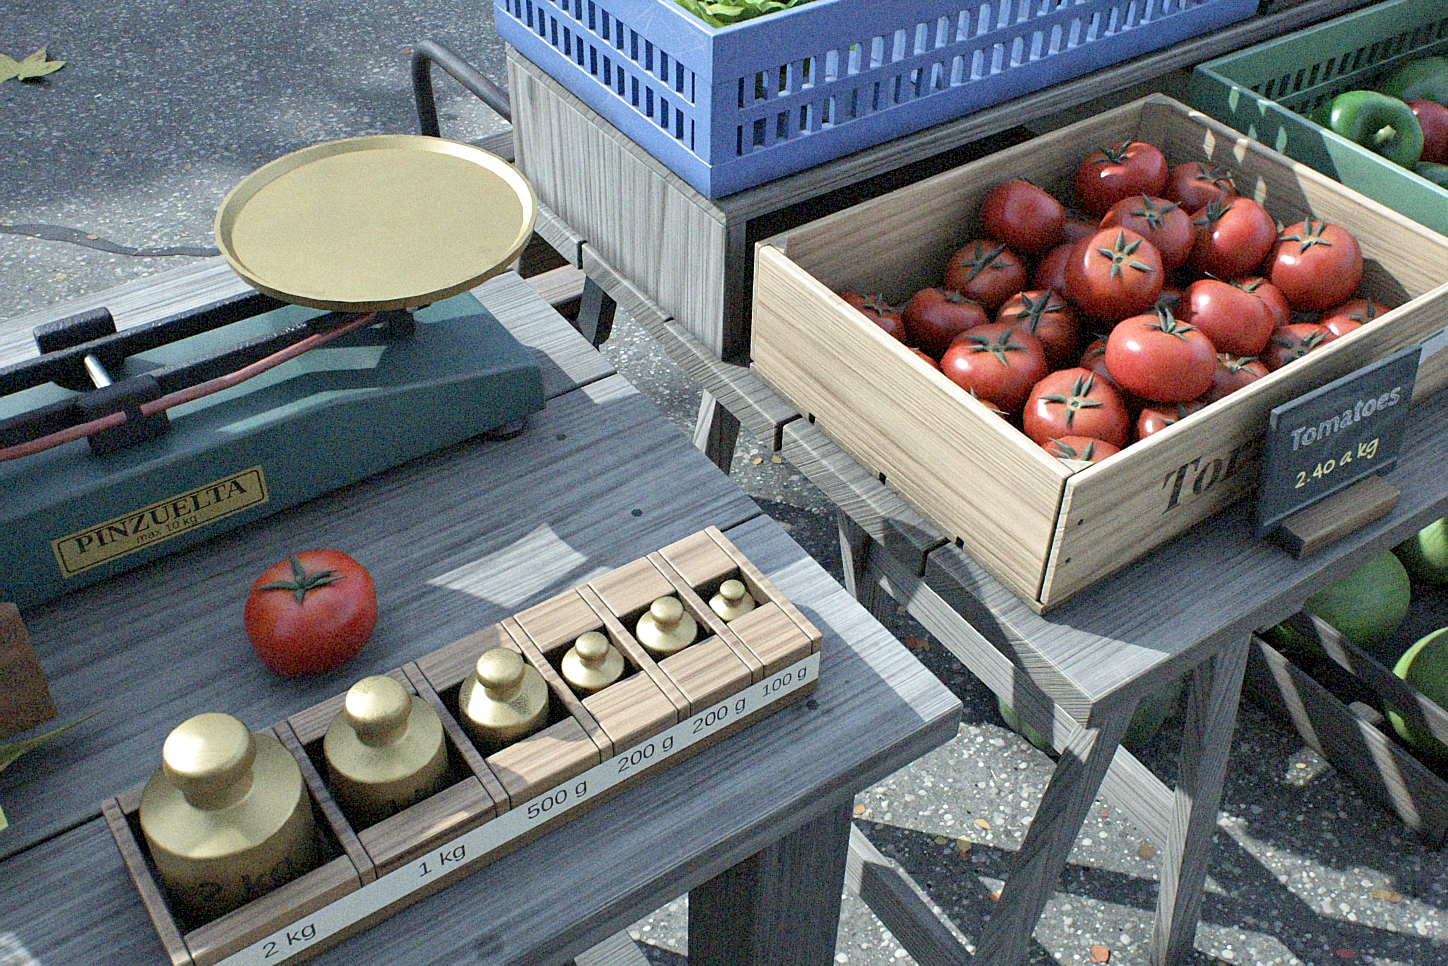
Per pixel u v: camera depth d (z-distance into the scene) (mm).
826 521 2118
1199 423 878
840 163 1051
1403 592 1867
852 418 990
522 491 877
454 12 3343
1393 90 1278
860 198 1270
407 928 660
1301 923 1650
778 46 960
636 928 1625
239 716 747
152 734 737
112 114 2956
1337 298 1052
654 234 1106
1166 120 1181
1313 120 1152
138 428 779
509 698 688
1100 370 1009
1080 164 1171
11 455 718
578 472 891
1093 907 1658
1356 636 1835
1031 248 1092
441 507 865
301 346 786
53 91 3020
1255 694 1873
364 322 808
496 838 674
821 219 1035
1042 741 1771
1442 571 1971
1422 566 1977
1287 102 1288
